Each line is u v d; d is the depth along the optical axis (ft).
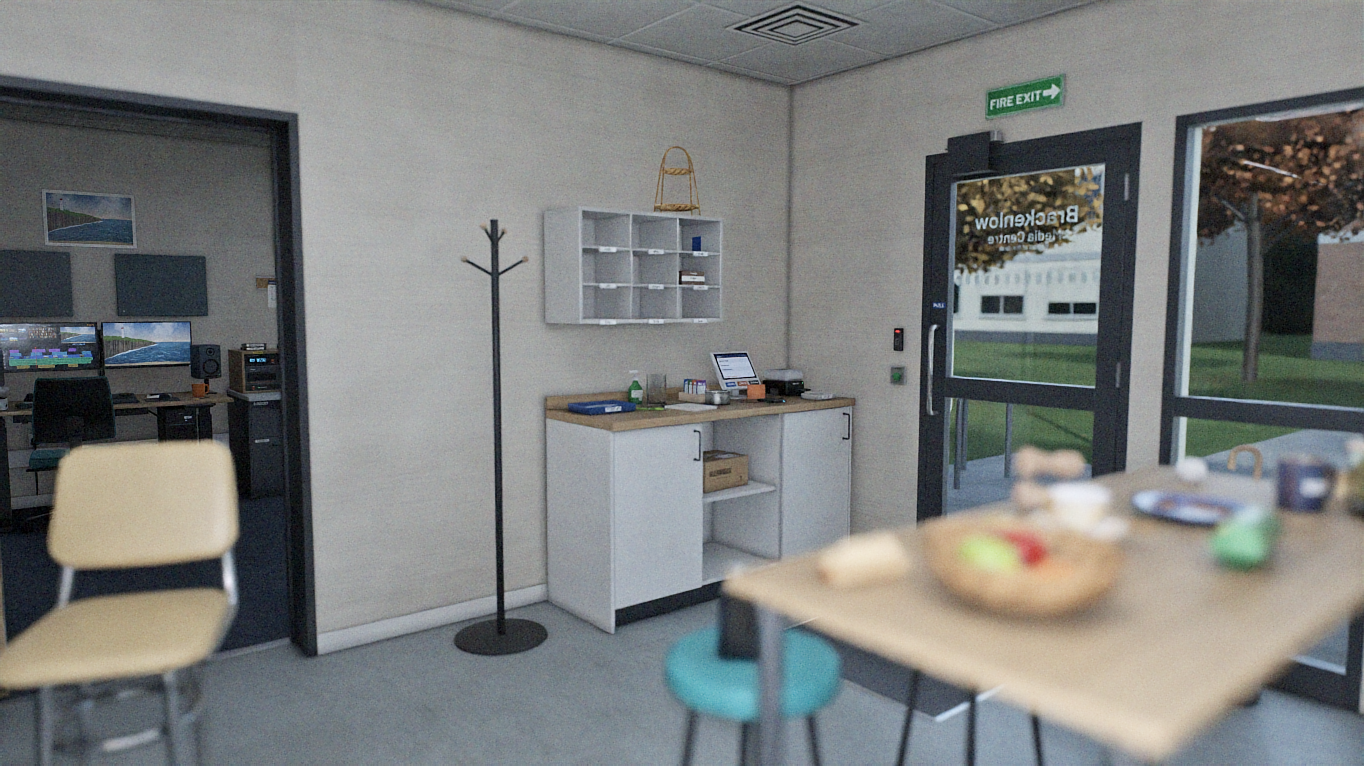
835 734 9.118
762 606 3.950
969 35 12.817
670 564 12.467
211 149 21.062
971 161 12.750
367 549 11.512
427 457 11.946
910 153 13.849
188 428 19.402
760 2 11.432
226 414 21.670
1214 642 3.186
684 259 14.420
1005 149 12.570
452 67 11.785
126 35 9.462
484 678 10.478
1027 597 3.311
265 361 20.680
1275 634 3.264
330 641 11.252
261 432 20.022
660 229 13.473
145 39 9.573
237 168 21.444
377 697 9.968
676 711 9.632
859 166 14.667
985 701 9.883
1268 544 4.062
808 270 15.703
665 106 14.062
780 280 15.967
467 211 12.063
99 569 14.783
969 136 12.754
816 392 14.860
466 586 12.446
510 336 12.609
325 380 11.026
